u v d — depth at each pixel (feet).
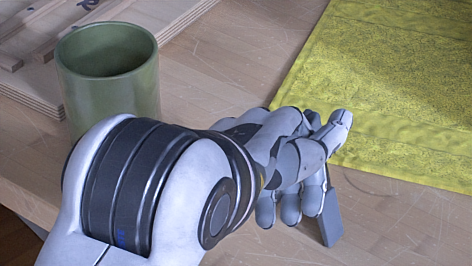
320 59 3.131
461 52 3.146
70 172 1.591
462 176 2.713
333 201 2.508
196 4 3.299
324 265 2.499
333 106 2.953
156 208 1.550
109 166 1.560
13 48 3.127
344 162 2.764
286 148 2.023
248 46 3.215
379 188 2.706
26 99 2.970
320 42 3.200
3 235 4.887
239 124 2.122
